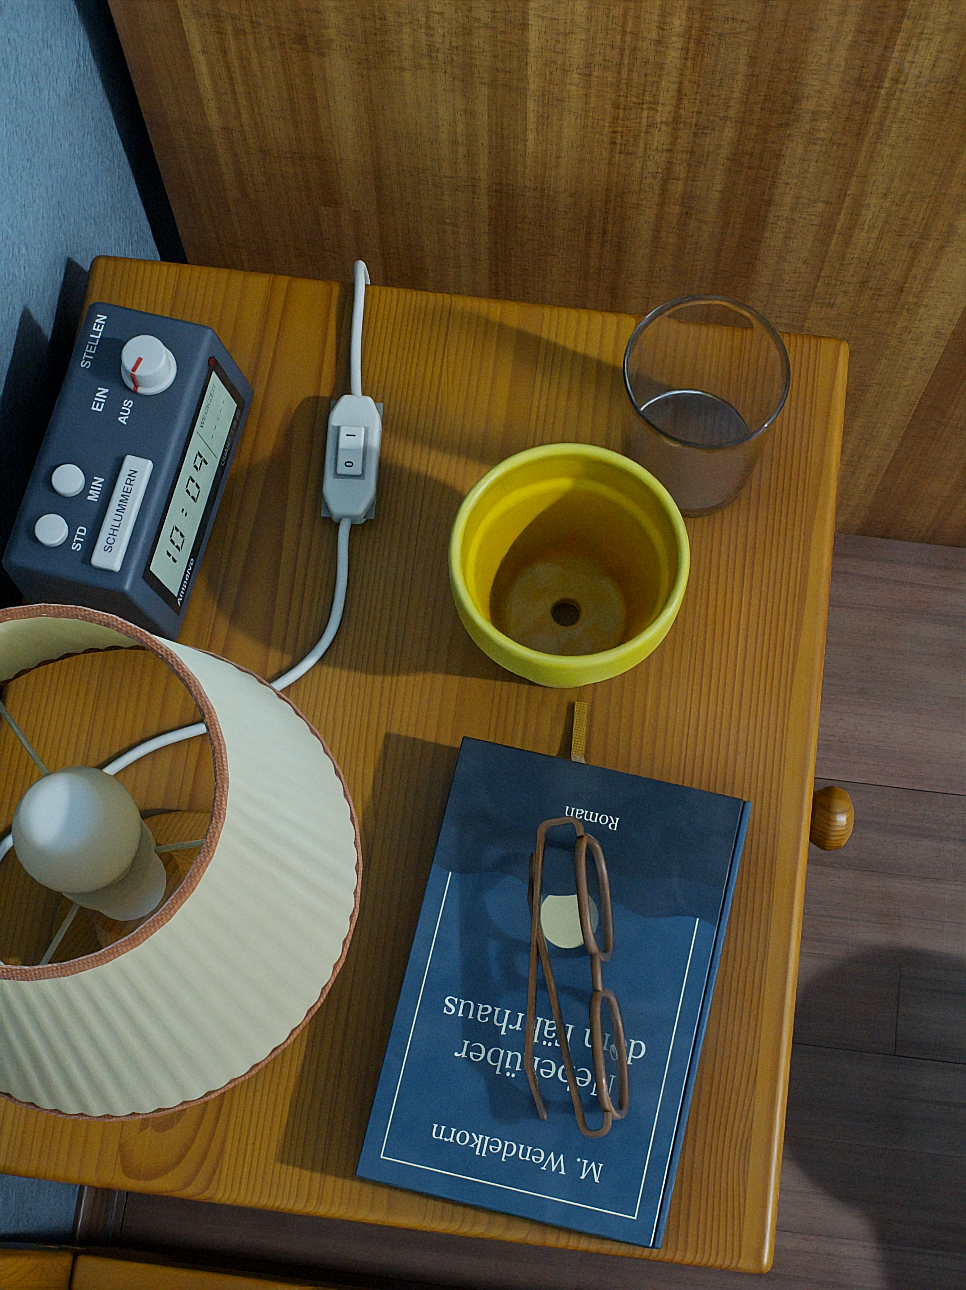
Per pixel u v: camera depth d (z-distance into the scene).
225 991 0.665
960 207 1.057
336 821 0.726
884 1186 1.387
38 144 0.959
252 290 1.011
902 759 1.474
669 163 1.053
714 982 0.881
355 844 0.746
